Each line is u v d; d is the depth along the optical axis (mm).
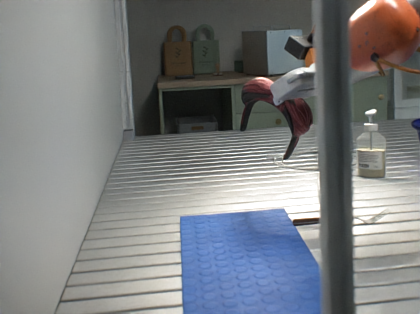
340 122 401
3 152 649
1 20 673
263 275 945
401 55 1048
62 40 1052
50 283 841
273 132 2204
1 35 669
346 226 409
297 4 3888
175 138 2169
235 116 3313
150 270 993
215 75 3536
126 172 1684
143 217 1276
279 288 896
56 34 999
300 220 1164
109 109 1767
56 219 909
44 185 840
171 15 3777
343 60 394
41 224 808
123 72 2183
